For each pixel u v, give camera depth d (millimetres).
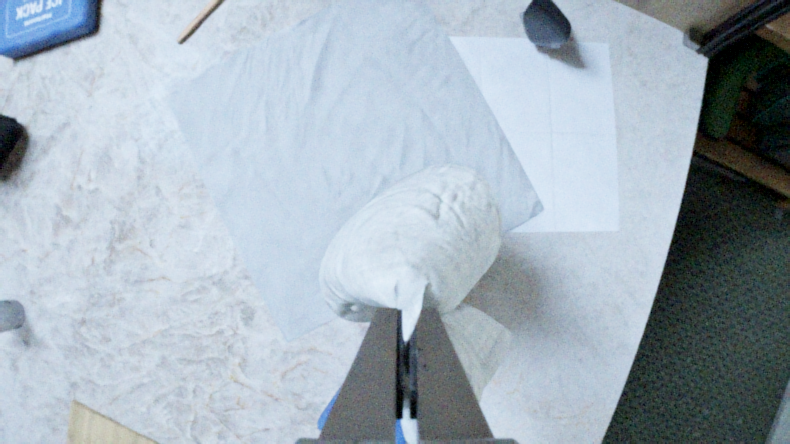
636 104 512
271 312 508
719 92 999
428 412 118
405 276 170
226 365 508
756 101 1021
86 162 512
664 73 512
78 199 511
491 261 334
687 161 510
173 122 512
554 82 511
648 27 513
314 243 508
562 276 509
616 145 511
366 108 510
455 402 121
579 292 508
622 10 513
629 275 509
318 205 509
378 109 510
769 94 935
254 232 508
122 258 510
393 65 511
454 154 509
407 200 278
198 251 510
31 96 514
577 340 508
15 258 510
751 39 860
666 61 512
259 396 507
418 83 511
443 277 195
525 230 509
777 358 1215
